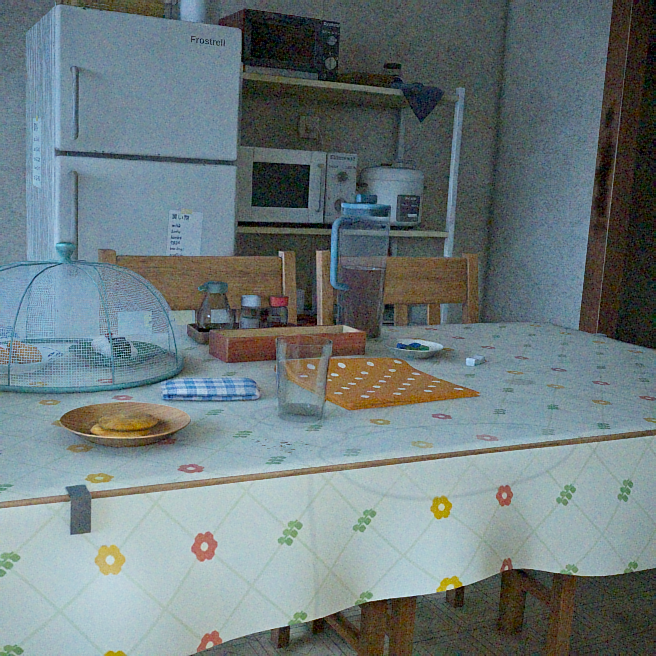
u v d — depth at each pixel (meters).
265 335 1.440
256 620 0.840
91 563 0.775
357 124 3.508
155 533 0.802
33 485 0.785
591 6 3.287
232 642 1.854
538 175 3.584
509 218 3.761
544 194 3.555
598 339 1.740
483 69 3.726
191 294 1.664
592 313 3.329
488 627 1.974
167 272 1.641
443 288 1.947
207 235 2.625
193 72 2.519
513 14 3.697
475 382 1.296
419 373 1.308
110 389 1.133
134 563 0.787
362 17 3.435
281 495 0.862
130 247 2.528
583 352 1.588
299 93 3.188
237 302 1.708
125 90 2.443
